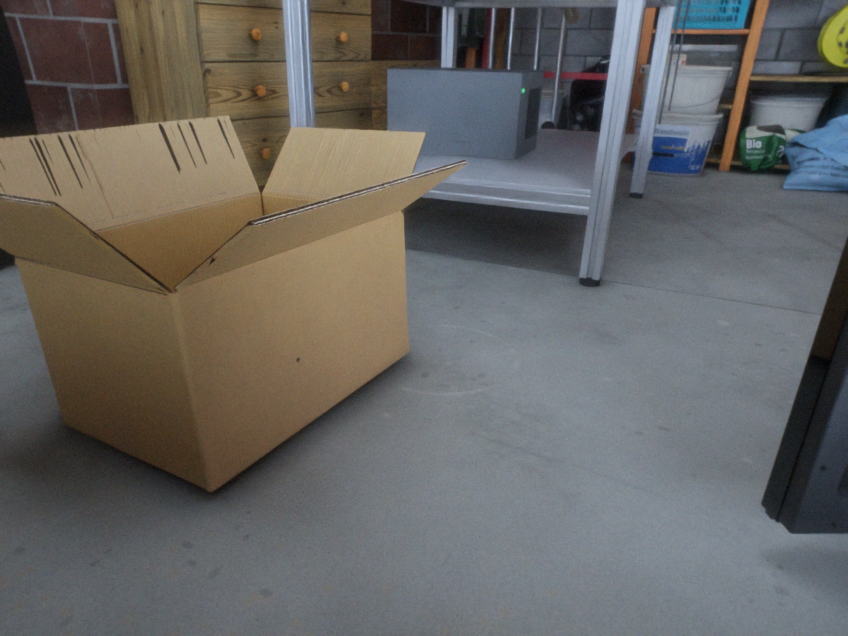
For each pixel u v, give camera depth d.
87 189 0.874
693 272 1.564
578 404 0.971
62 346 0.802
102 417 0.814
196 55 1.799
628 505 0.759
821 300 1.404
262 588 0.632
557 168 1.618
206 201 1.032
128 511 0.731
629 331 1.228
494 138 1.721
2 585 0.634
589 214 1.391
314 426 0.900
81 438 0.863
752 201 2.326
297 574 0.650
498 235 1.846
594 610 0.615
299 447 0.853
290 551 0.679
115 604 0.611
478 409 0.951
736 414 0.954
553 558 0.677
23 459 0.818
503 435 0.889
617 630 0.595
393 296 1.005
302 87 1.551
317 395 0.880
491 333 1.206
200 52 1.787
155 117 2.018
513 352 1.132
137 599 0.616
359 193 0.685
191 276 0.627
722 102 2.912
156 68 1.930
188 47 1.809
